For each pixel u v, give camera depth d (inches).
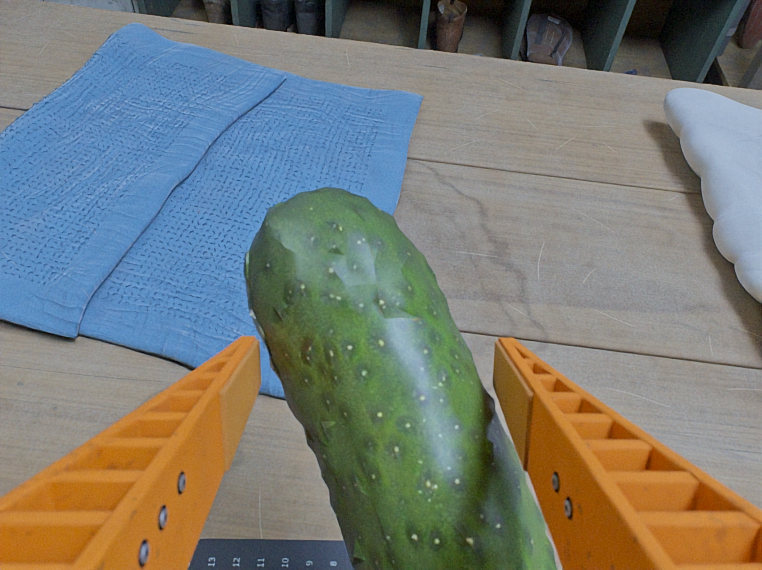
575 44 79.34
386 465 5.67
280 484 11.48
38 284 13.33
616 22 66.72
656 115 19.97
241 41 20.83
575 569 4.03
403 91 19.12
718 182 16.31
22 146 15.82
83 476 3.67
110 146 16.45
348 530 6.13
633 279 15.40
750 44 73.71
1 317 12.81
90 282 13.33
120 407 12.20
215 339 13.10
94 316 13.23
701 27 69.69
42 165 15.77
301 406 6.32
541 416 4.88
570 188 17.39
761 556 3.26
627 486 3.69
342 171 16.86
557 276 15.26
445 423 5.71
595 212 16.84
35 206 14.88
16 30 20.19
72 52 19.66
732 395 13.48
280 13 71.85
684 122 17.90
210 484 4.84
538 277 15.20
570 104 19.99
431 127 18.66
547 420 4.71
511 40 70.29
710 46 66.96
